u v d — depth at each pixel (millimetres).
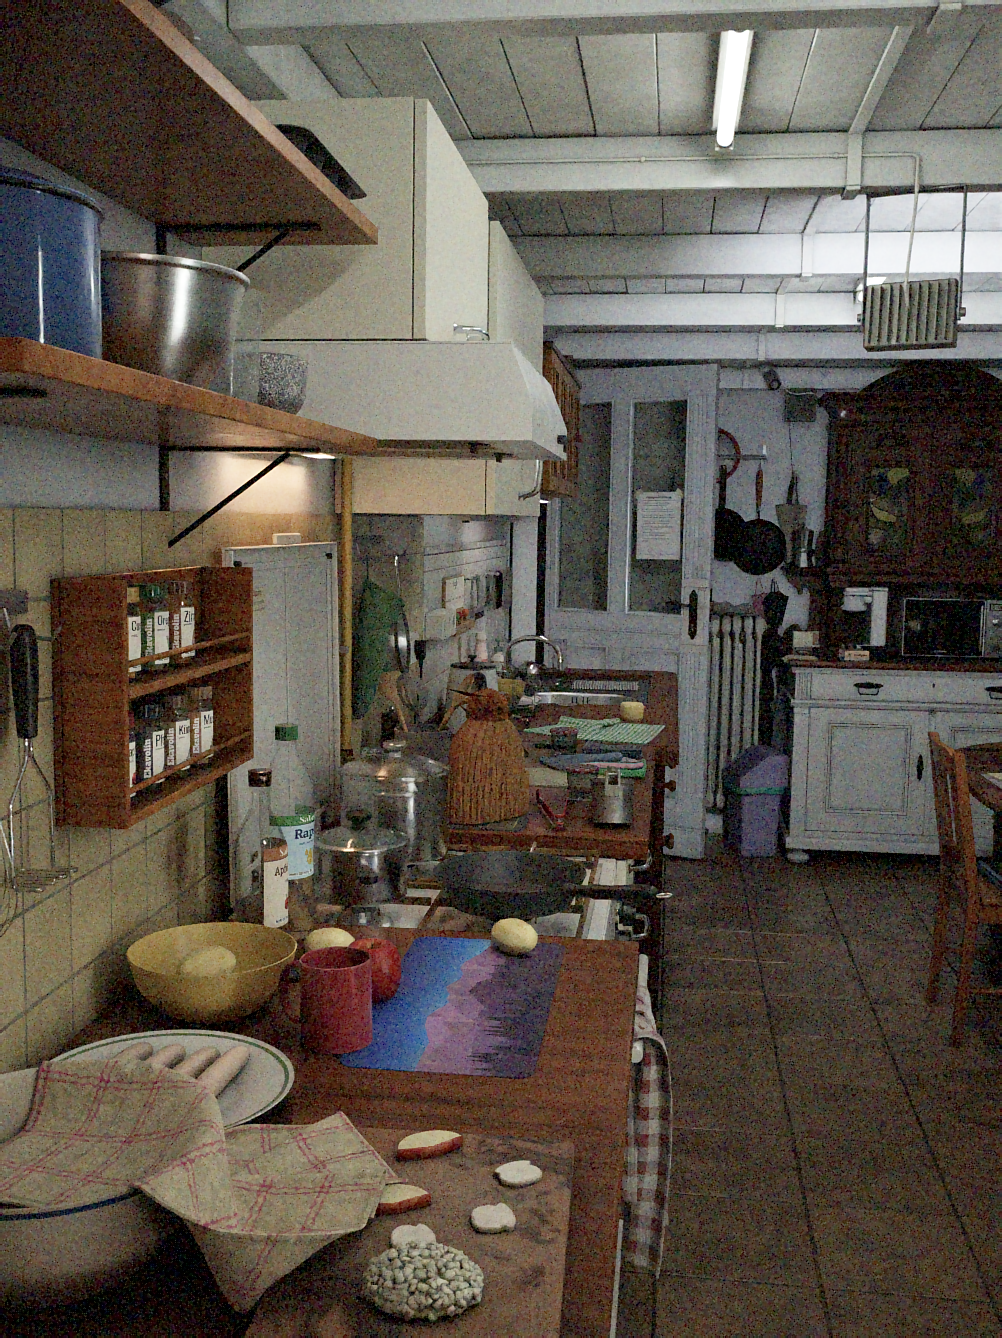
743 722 6235
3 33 1019
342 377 1843
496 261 2526
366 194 1724
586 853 2435
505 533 5248
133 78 1119
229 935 1676
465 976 1710
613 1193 1165
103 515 1540
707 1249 2758
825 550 6179
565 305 4294
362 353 1836
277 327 1847
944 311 2482
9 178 910
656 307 4258
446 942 1846
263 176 1435
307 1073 1407
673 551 5864
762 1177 3066
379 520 2983
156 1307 987
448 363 1822
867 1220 2884
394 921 2104
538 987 1674
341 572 2601
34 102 1189
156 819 1727
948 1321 2521
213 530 1909
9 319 922
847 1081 3603
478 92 2292
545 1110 1327
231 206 1576
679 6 1652
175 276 1188
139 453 1657
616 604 6009
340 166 1585
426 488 2588
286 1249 966
